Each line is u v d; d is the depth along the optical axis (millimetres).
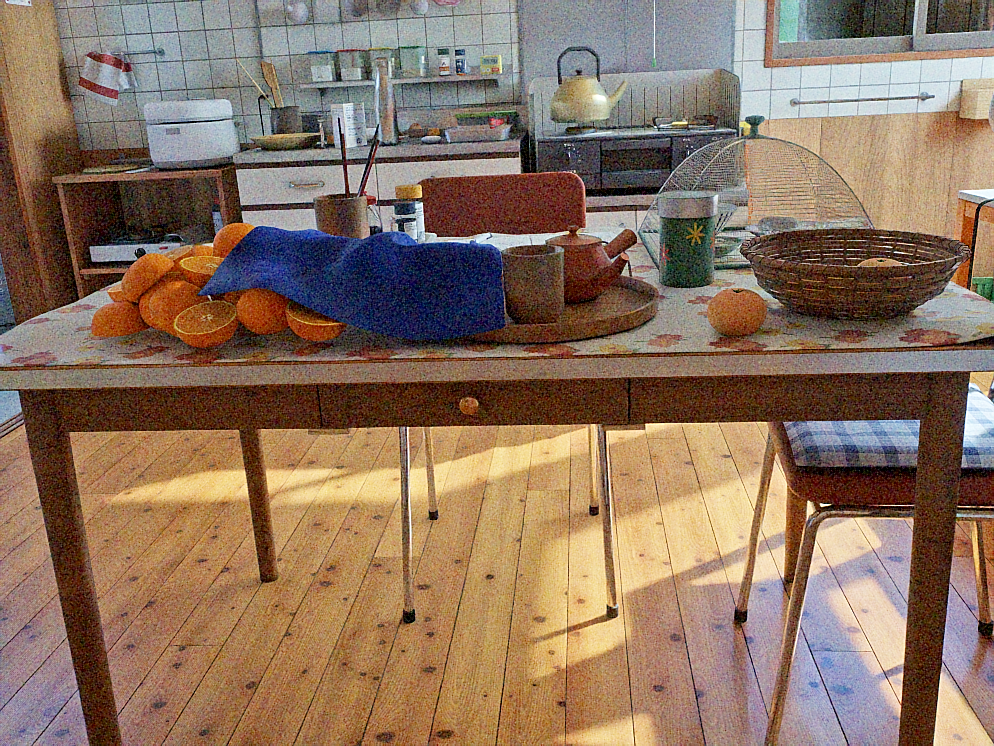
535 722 1455
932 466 1021
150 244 3173
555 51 3182
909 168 3209
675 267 1228
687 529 2040
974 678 1506
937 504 1030
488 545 2015
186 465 2532
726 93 3034
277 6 3216
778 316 1069
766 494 1597
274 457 2556
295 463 2508
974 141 3163
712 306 995
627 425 1048
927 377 1001
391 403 1060
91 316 1228
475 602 1797
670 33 3133
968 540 1934
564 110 2818
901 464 1190
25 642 1740
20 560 2053
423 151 2790
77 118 3399
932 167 3201
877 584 1789
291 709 1515
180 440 2717
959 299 1072
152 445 2689
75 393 1094
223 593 1876
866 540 1955
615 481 2298
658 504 2165
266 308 1008
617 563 1914
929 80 3114
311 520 2173
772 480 2260
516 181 1852
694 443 2506
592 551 1967
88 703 1214
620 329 1026
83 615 1178
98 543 2113
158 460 2577
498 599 1804
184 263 1101
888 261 1081
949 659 1556
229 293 1081
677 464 2379
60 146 3305
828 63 3118
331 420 1074
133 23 3275
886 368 938
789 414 1027
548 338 999
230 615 1796
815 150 3216
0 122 2973
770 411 1028
